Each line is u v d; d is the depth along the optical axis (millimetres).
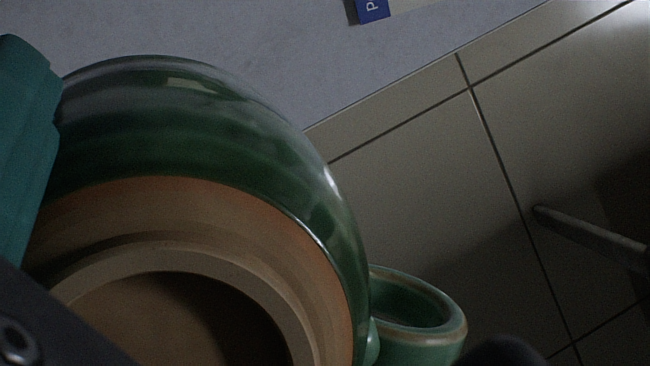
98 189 131
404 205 1402
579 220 1354
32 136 112
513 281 1478
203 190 133
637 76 1486
